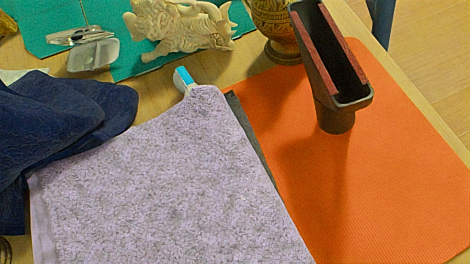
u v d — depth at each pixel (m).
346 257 0.328
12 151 0.309
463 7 1.613
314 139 0.387
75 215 0.321
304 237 0.337
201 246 0.302
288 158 0.376
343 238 0.336
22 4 0.494
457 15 1.590
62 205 0.326
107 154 0.348
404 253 0.329
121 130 0.365
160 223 0.312
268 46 0.442
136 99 0.403
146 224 0.313
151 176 0.333
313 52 0.307
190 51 0.436
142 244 0.306
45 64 0.447
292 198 0.356
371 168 0.370
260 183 0.326
